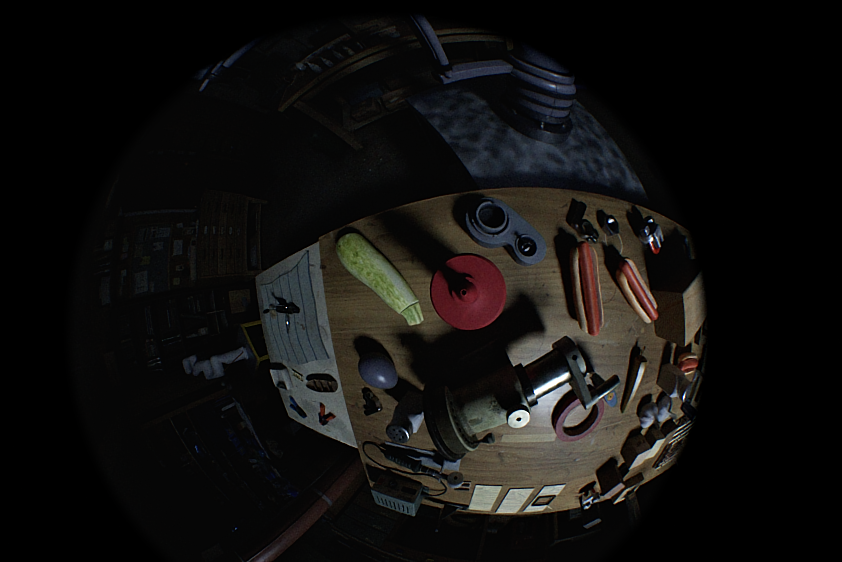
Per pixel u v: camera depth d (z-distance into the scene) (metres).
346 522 0.974
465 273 0.095
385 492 0.363
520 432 0.243
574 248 0.134
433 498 0.380
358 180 1.066
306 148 1.194
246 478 1.451
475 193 0.202
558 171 0.180
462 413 0.188
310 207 1.323
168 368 0.983
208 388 1.440
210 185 0.980
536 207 0.164
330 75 0.244
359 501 1.211
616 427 0.127
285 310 0.455
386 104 0.608
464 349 0.269
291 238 1.508
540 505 0.215
